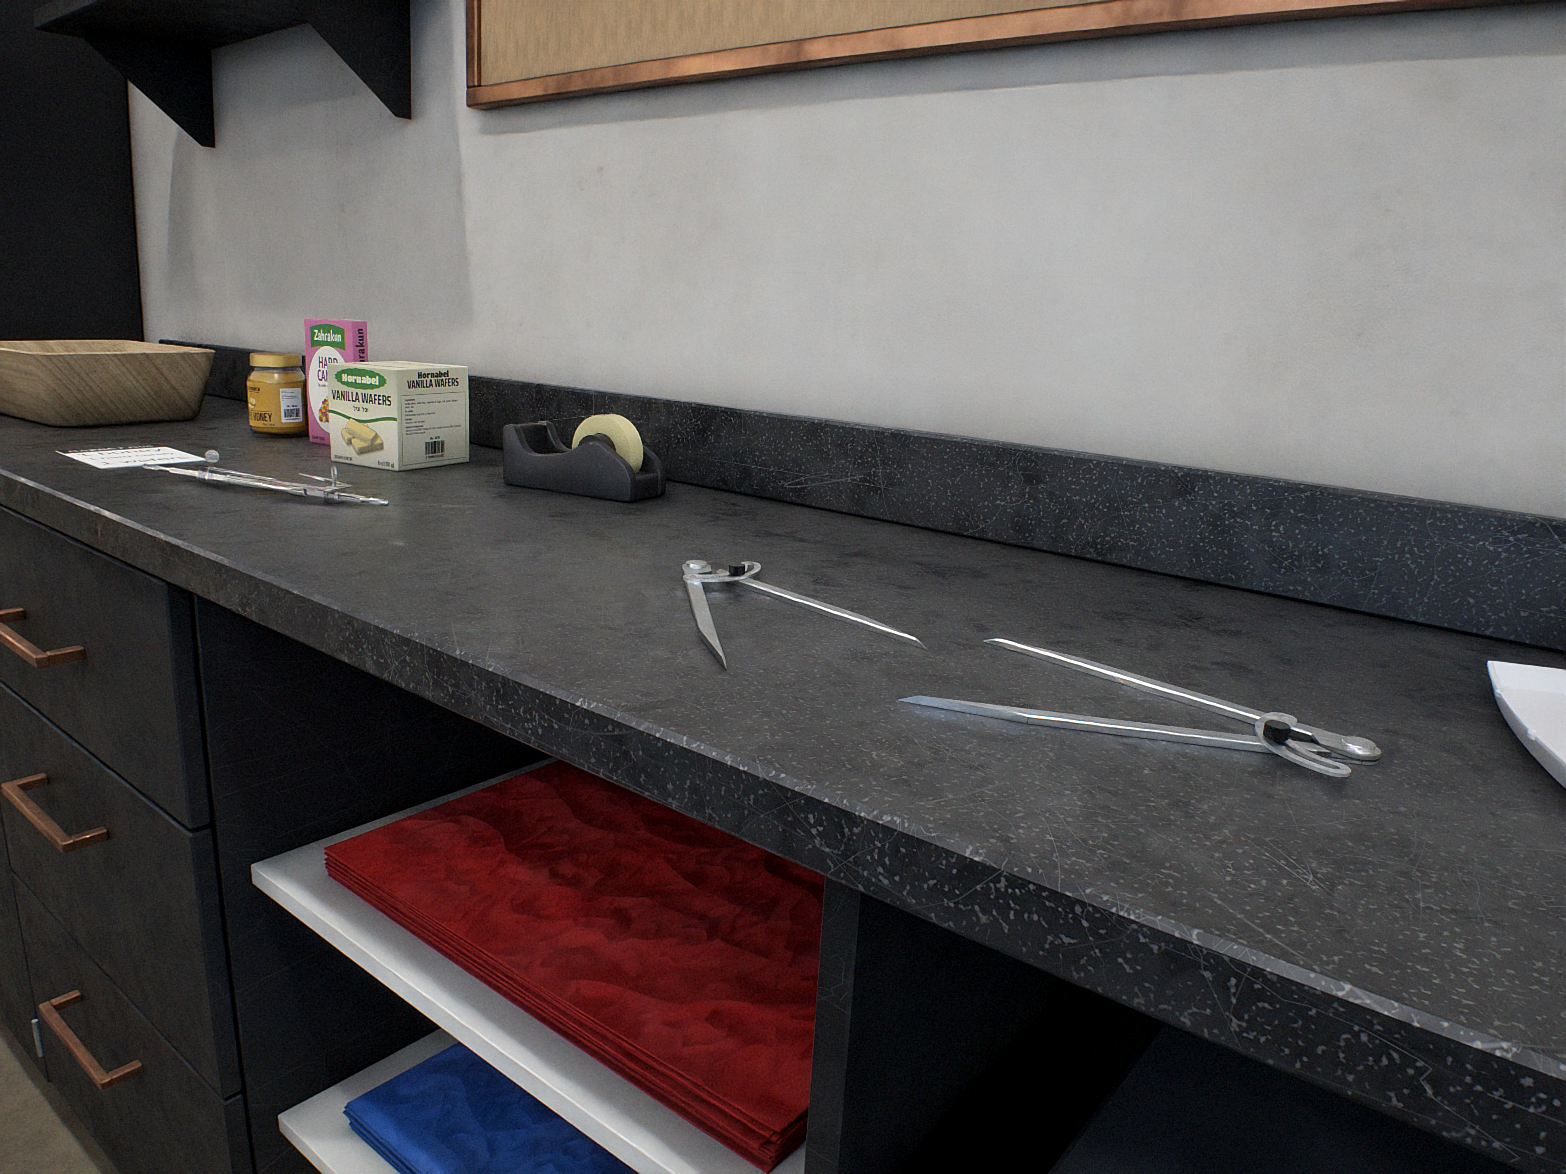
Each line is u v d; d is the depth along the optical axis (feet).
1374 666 1.922
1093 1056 2.453
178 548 2.374
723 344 3.416
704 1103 1.977
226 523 2.575
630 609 2.033
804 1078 2.022
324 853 2.783
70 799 3.295
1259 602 2.346
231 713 2.705
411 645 1.822
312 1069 3.097
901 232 2.951
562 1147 2.871
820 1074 1.508
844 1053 1.475
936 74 2.805
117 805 3.011
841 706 1.591
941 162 2.840
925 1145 1.766
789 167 3.146
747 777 1.375
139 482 3.044
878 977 1.502
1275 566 2.381
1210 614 2.222
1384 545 2.233
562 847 2.839
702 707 1.558
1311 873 1.159
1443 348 2.194
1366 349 2.286
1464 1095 0.898
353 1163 2.872
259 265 5.182
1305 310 2.350
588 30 3.494
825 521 2.987
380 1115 2.938
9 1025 4.484
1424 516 2.176
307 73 4.656
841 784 1.328
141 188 5.899
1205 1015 1.039
